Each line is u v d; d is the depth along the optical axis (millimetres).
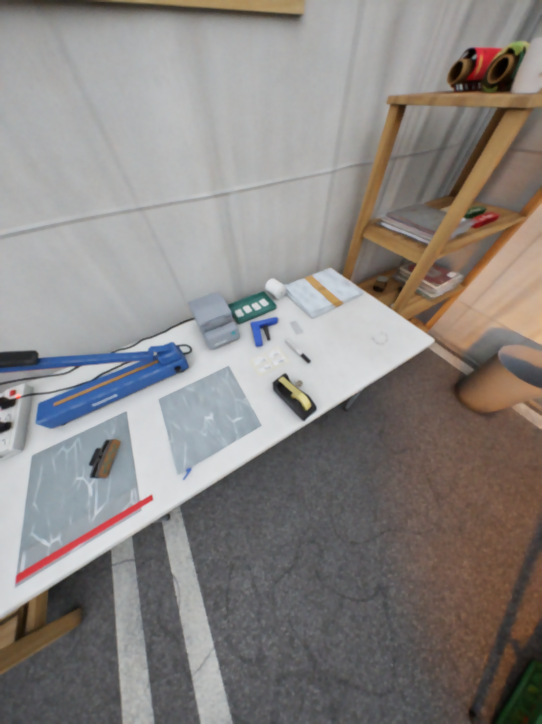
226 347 793
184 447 576
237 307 930
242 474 1175
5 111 431
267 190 793
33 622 739
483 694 736
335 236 1137
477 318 1438
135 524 477
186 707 737
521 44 521
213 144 625
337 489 1119
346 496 1099
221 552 981
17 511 498
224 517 1060
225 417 625
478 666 771
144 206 647
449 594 880
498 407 1241
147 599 897
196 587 914
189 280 886
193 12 459
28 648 686
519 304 1229
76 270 670
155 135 556
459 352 1620
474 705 723
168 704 742
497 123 931
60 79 438
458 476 1138
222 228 805
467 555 950
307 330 835
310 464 1196
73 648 823
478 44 817
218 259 884
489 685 746
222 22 486
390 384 1494
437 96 573
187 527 1040
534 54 471
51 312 712
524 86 503
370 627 833
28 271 613
